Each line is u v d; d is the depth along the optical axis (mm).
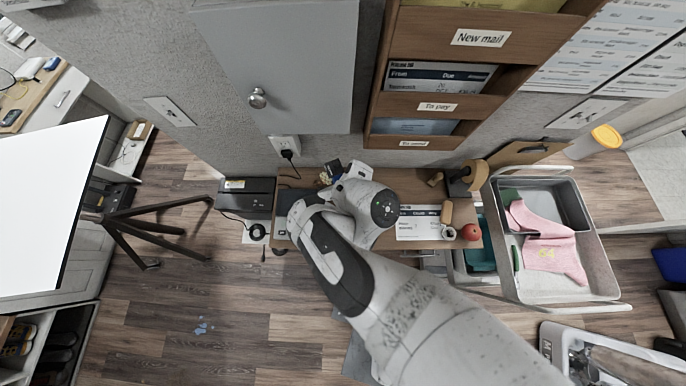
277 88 330
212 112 485
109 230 1007
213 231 1559
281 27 234
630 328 1192
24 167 687
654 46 265
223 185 878
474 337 118
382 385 583
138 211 1104
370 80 391
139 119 1828
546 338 1146
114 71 358
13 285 522
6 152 720
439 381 109
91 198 1582
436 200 733
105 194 1554
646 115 1442
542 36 235
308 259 252
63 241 572
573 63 306
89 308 1330
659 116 1441
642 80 324
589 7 206
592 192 1580
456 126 511
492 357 105
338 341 1261
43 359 1129
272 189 864
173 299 1373
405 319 146
